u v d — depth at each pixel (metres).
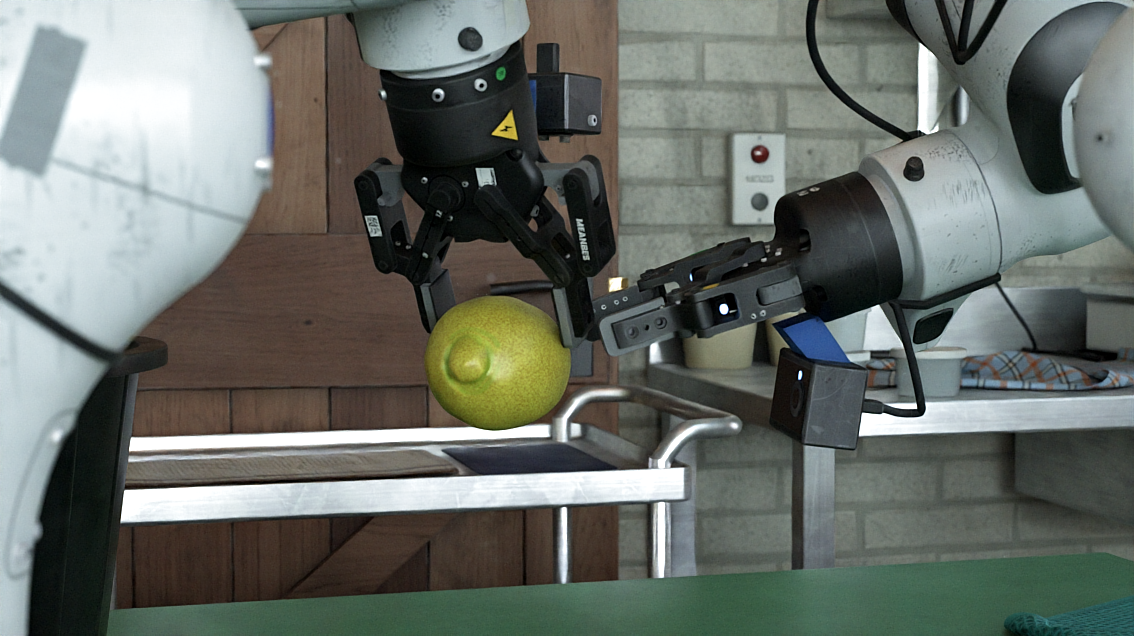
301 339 2.619
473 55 1.004
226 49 0.562
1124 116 0.645
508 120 1.032
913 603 1.772
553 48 1.122
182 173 0.549
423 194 1.081
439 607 1.761
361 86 2.626
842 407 1.106
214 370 2.608
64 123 0.536
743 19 2.884
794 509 2.358
